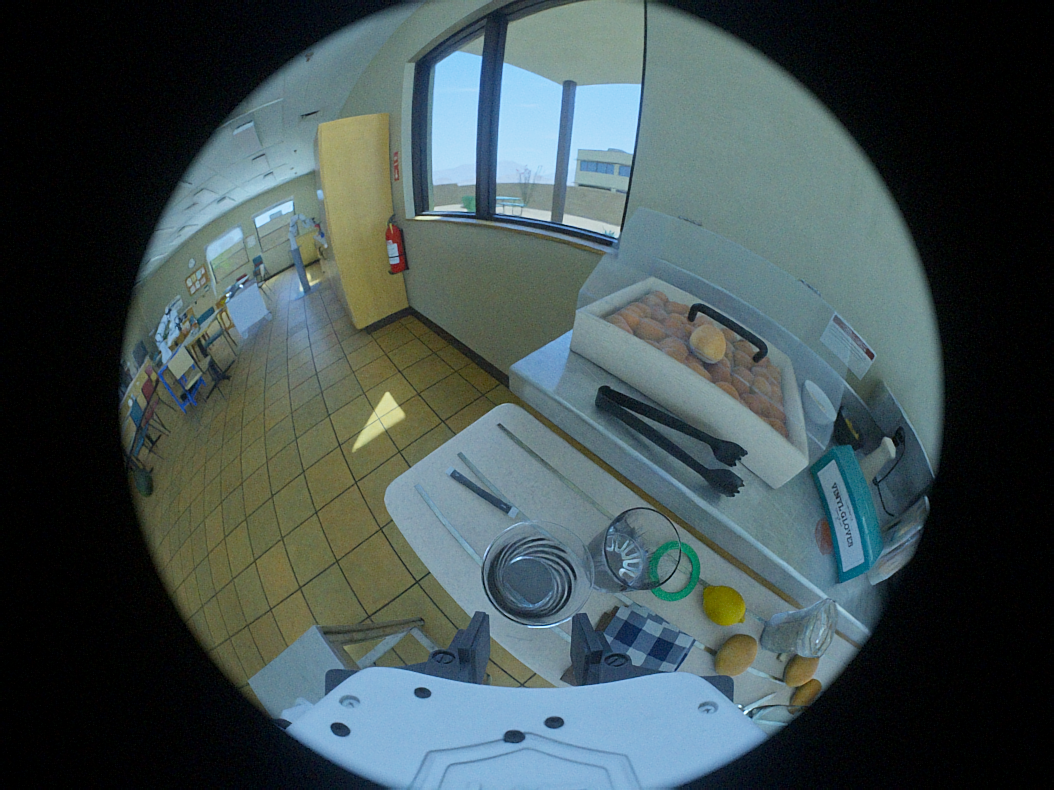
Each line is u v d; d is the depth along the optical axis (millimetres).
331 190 987
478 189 974
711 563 232
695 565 227
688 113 261
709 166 339
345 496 1007
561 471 331
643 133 384
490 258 1103
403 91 638
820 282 282
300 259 2541
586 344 385
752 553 197
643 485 297
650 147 404
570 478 324
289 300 2831
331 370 1642
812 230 232
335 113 1131
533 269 969
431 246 1397
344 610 621
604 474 330
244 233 2839
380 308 1939
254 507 785
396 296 2001
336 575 725
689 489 249
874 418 205
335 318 2240
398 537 925
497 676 553
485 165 885
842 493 163
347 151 854
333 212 1116
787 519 202
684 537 263
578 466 338
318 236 2470
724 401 260
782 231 303
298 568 674
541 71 1081
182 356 632
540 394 357
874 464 170
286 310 2547
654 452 285
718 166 322
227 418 1140
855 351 254
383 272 1764
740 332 206
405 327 2081
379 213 1406
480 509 287
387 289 1889
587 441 336
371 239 1500
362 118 717
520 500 300
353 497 1013
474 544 256
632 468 297
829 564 128
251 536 662
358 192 1159
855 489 142
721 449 271
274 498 875
